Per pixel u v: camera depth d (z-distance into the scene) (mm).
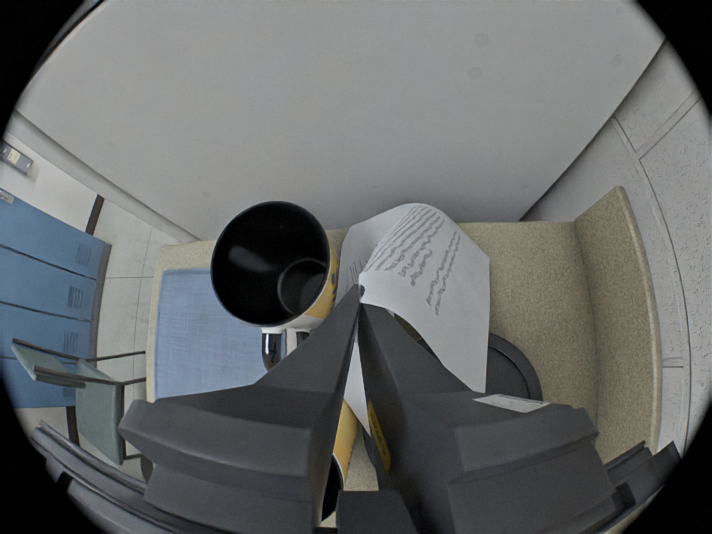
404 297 90
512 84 156
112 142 180
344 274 220
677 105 90
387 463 52
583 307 235
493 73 150
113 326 1272
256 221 184
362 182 301
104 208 1630
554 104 165
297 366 53
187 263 306
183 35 108
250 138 218
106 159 200
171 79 138
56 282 955
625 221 175
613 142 187
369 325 75
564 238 262
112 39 87
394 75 162
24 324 676
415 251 132
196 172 257
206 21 103
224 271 173
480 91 169
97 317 1288
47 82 84
